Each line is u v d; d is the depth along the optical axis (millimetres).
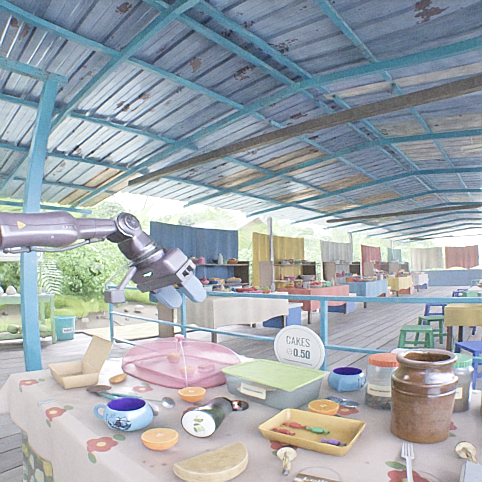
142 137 3264
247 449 571
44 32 1666
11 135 2808
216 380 1026
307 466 499
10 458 1387
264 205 6473
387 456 508
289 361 1072
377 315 6518
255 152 3906
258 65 2179
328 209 7265
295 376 835
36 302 1748
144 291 565
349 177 5103
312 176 4948
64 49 1834
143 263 516
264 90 2599
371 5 1501
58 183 4190
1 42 1692
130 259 526
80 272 9242
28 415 807
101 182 4472
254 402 829
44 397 799
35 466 832
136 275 545
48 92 1849
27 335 1682
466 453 468
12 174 3451
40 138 1819
